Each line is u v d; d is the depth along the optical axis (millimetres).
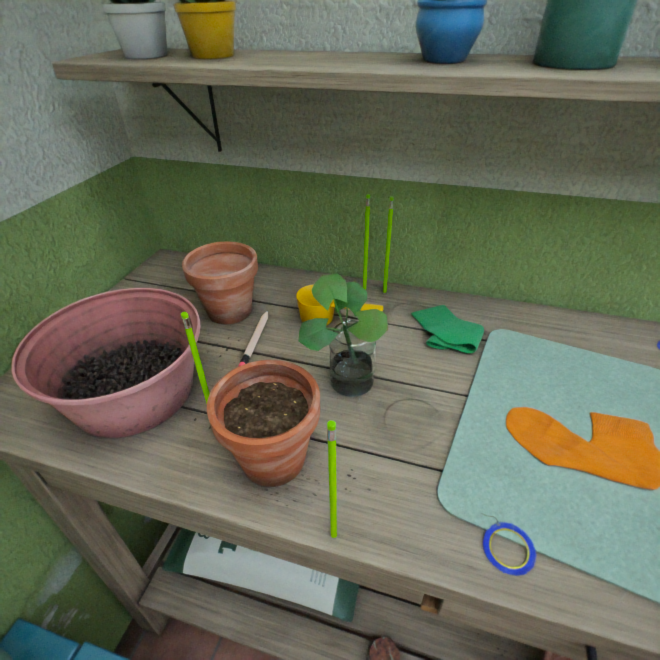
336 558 466
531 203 714
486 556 454
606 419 584
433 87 496
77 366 641
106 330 674
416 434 578
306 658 915
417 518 488
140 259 959
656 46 555
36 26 652
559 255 751
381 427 588
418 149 715
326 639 941
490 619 505
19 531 777
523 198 713
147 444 573
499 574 441
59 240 753
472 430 577
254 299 830
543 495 503
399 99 679
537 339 718
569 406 605
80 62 608
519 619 427
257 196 857
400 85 505
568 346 703
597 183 668
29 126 668
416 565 449
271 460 465
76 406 510
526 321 762
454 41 510
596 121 621
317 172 790
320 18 644
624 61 527
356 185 783
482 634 942
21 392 651
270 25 669
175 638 1133
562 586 431
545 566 446
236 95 750
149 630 1127
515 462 537
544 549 455
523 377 651
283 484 522
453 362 685
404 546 464
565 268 762
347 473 534
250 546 603
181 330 664
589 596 424
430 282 859
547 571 442
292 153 783
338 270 906
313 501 506
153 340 693
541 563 448
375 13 621
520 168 687
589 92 457
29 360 566
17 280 692
